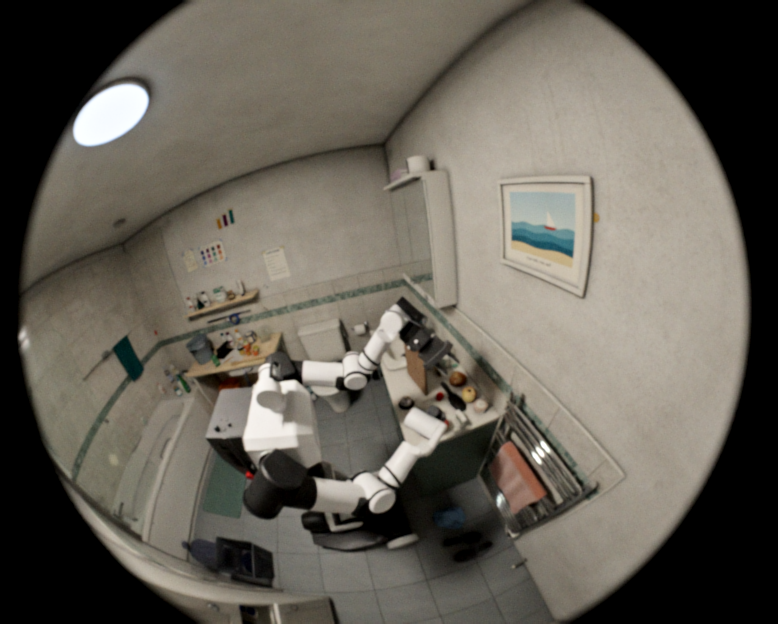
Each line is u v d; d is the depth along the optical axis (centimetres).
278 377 48.5
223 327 202.1
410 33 31.9
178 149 59.3
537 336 62.7
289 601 29.3
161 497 65.9
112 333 109.1
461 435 89.3
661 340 19.8
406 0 16.0
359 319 232.2
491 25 21.5
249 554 69.3
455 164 82.1
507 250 67.9
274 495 30.6
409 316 70.0
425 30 29.9
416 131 104.0
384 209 193.7
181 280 171.7
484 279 88.5
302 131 105.2
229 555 59.4
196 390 174.5
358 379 73.2
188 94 29.2
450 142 78.6
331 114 91.4
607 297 34.4
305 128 101.9
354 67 50.7
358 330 224.3
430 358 69.6
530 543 55.0
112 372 98.4
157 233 143.7
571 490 34.5
